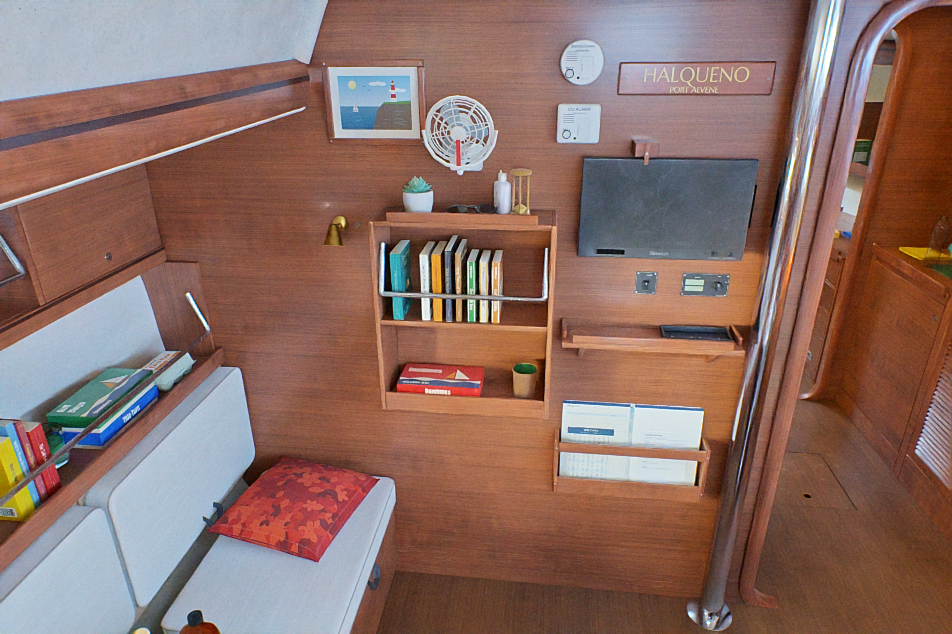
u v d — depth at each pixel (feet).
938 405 8.374
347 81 5.429
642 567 7.182
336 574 5.740
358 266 6.135
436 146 5.578
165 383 5.959
